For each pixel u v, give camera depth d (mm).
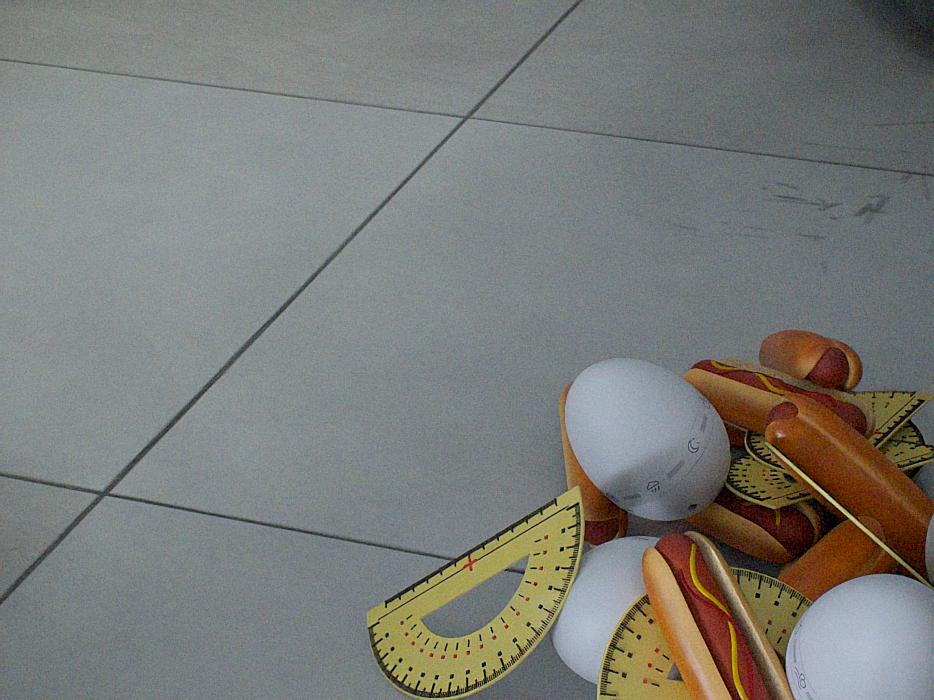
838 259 1670
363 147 1872
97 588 1285
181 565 1306
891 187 1789
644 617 1134
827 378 1324
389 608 1229
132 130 1909
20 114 1944
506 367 1522
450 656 1179
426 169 1829
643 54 2067
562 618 1143
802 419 1239
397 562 1307
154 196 1784
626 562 1152
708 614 1112
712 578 1123
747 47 2082
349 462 1411
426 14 2170
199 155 1859
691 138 1885
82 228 1730
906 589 1070
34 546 1326
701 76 2015
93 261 1677
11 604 1272
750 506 1274
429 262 1671
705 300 1610
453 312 1597
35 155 1861
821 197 1773
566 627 1141
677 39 2103
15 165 1842
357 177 1815
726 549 1317
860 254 1678
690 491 1258
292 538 1331
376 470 1402
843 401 1317
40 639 1241
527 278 1645
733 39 2102
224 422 1458
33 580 1293
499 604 1268
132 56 2071
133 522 1349
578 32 2122
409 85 1999
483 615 1258
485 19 2156
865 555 1189
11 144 1883
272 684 1202
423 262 1671
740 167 1828
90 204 1771
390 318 1589
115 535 1336
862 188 1788
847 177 1808
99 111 1949
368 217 1747
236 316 1593
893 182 1798
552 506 1182
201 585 1287
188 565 1306
